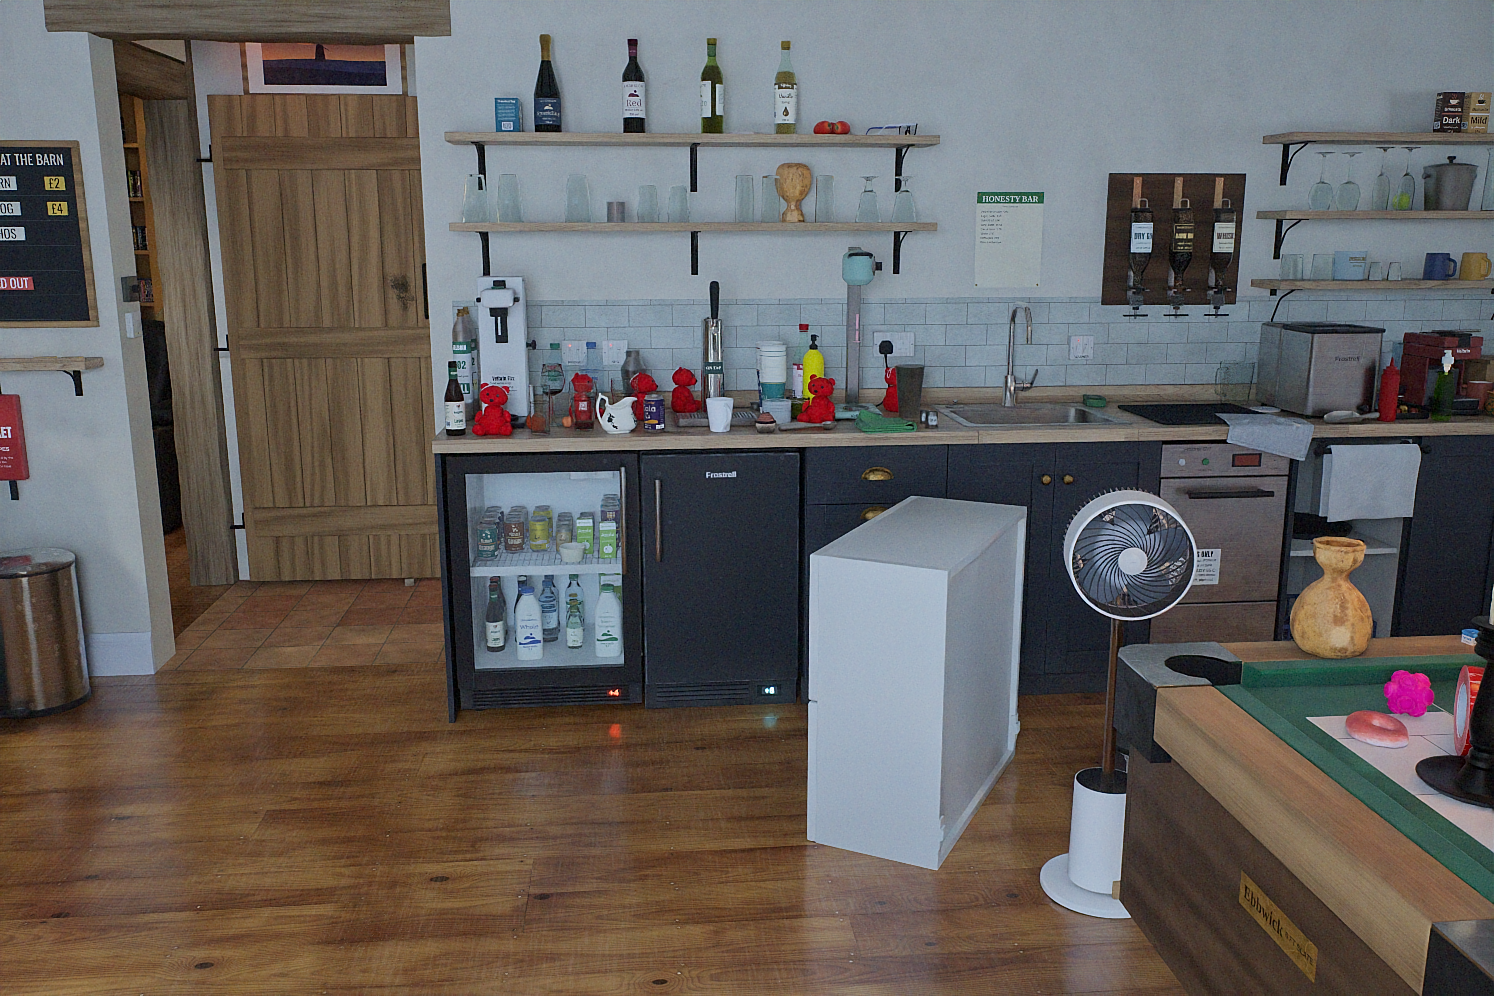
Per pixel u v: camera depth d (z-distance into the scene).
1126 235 4.409
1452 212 4.319
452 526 3.830
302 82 5.162
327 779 3.560
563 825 3.284
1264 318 4.543
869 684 3.036
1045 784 3.524
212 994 2.561
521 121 4.083
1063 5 4.246
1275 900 1.687
